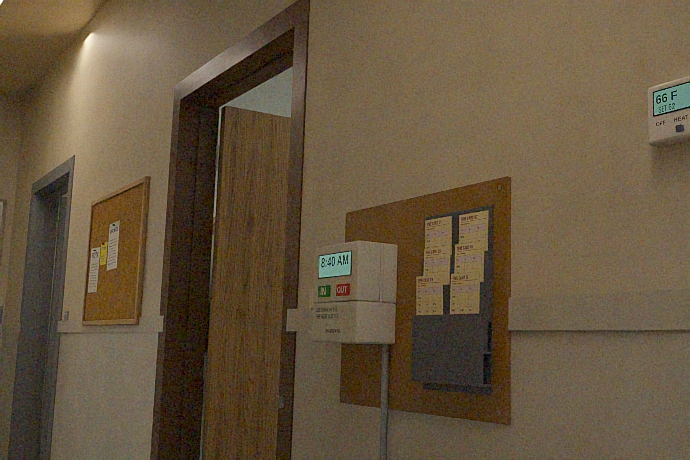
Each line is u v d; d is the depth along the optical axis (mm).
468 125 1694
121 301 3479
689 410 1201
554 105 1495
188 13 3195
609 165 1374
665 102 1261
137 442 3170
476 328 1541
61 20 4525
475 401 1571
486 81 1661
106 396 3562
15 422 5090
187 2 3218
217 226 3140
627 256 1323
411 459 1736
